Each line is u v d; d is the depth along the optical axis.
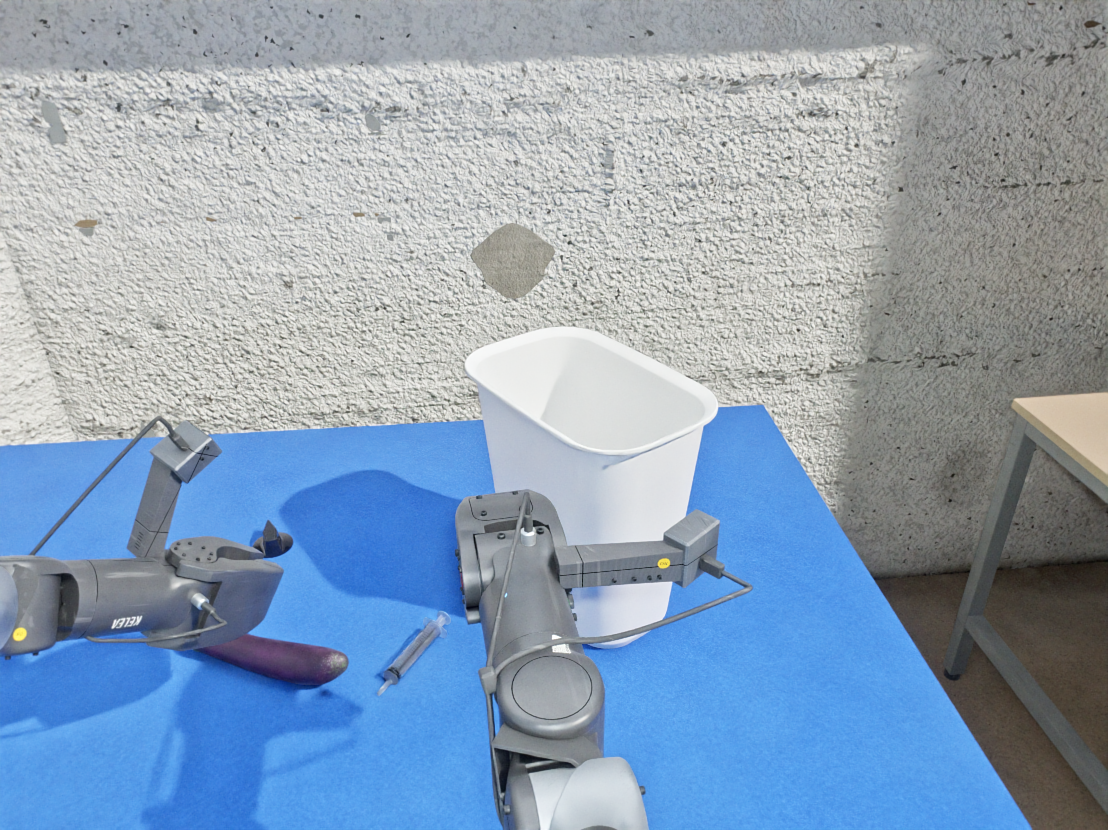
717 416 1.530
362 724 0.941
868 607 1.093
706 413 0.910
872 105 1.774
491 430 1.021
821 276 1.955
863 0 1.672
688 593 1.119
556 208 1.810
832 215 1.884
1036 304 2.053
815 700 0.962
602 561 0.602
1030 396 2.190
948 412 2.190
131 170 1.686
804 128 1.784
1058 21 1.733
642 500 0.901
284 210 1.752
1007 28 1.726
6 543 1.235
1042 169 1.885
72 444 1.475
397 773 0.885
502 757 0.487
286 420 1.989
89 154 1.664
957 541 2.404
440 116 1.693
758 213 1.861
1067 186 1.908
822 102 1.757
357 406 1.984
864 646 1.033
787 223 1.881
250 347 1.887
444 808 0.849
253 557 0.859
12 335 1.782
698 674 0.997
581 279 1.894
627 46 1.659
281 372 1.925
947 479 2.294
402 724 0.940
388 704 0.964
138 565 0.732
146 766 0.899
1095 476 1.554
